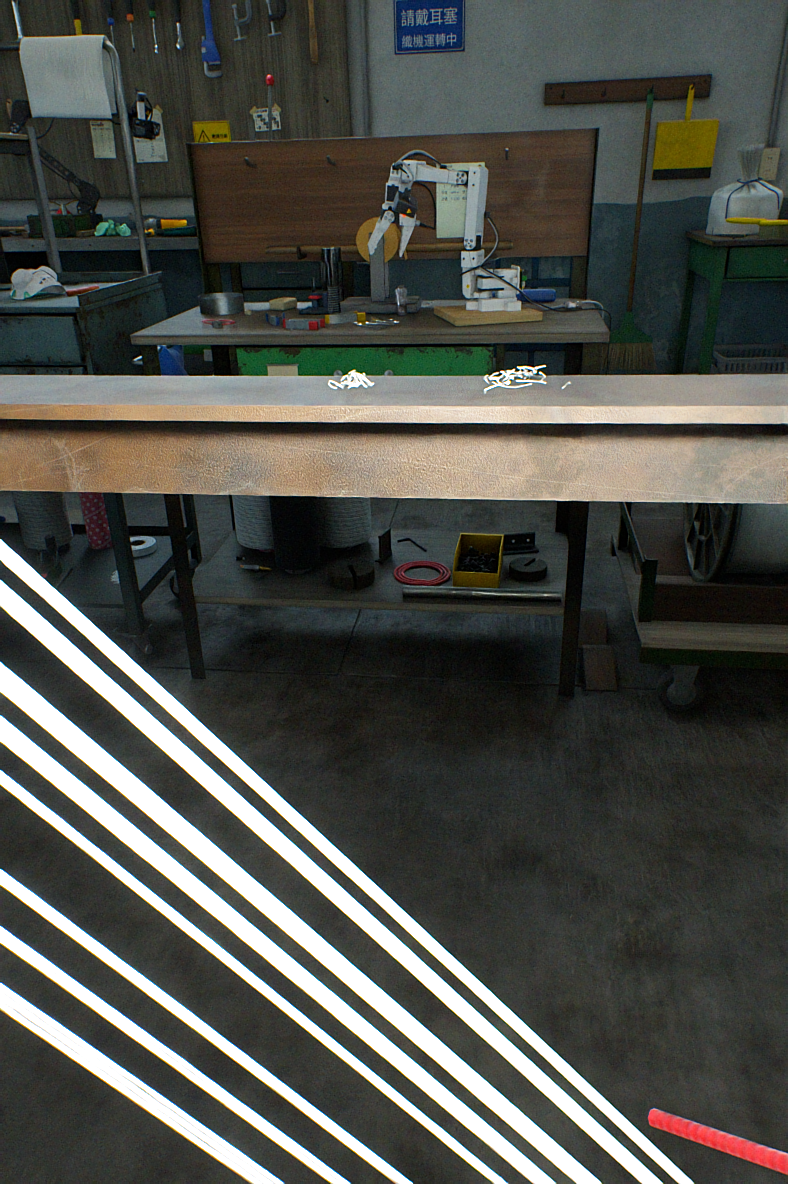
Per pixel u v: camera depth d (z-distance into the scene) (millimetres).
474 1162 136
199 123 3874
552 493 246
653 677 1980
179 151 3936
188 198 4050
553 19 3564
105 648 132
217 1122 1078
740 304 3947
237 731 1832
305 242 1975
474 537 2039
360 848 1502
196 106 3846
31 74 1874
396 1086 1112
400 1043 1166
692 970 1259
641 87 3611
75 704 1947
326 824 1560
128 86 3847
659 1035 1167
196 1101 1103
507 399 212
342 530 2075
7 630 2282
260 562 2096
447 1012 1206
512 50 3629
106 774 118
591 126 3712
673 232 3851
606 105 3672
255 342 1644
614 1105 1083
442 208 1906
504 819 1559
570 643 1862
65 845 1533
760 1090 1097
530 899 1387
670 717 1835
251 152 1907
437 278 4063
